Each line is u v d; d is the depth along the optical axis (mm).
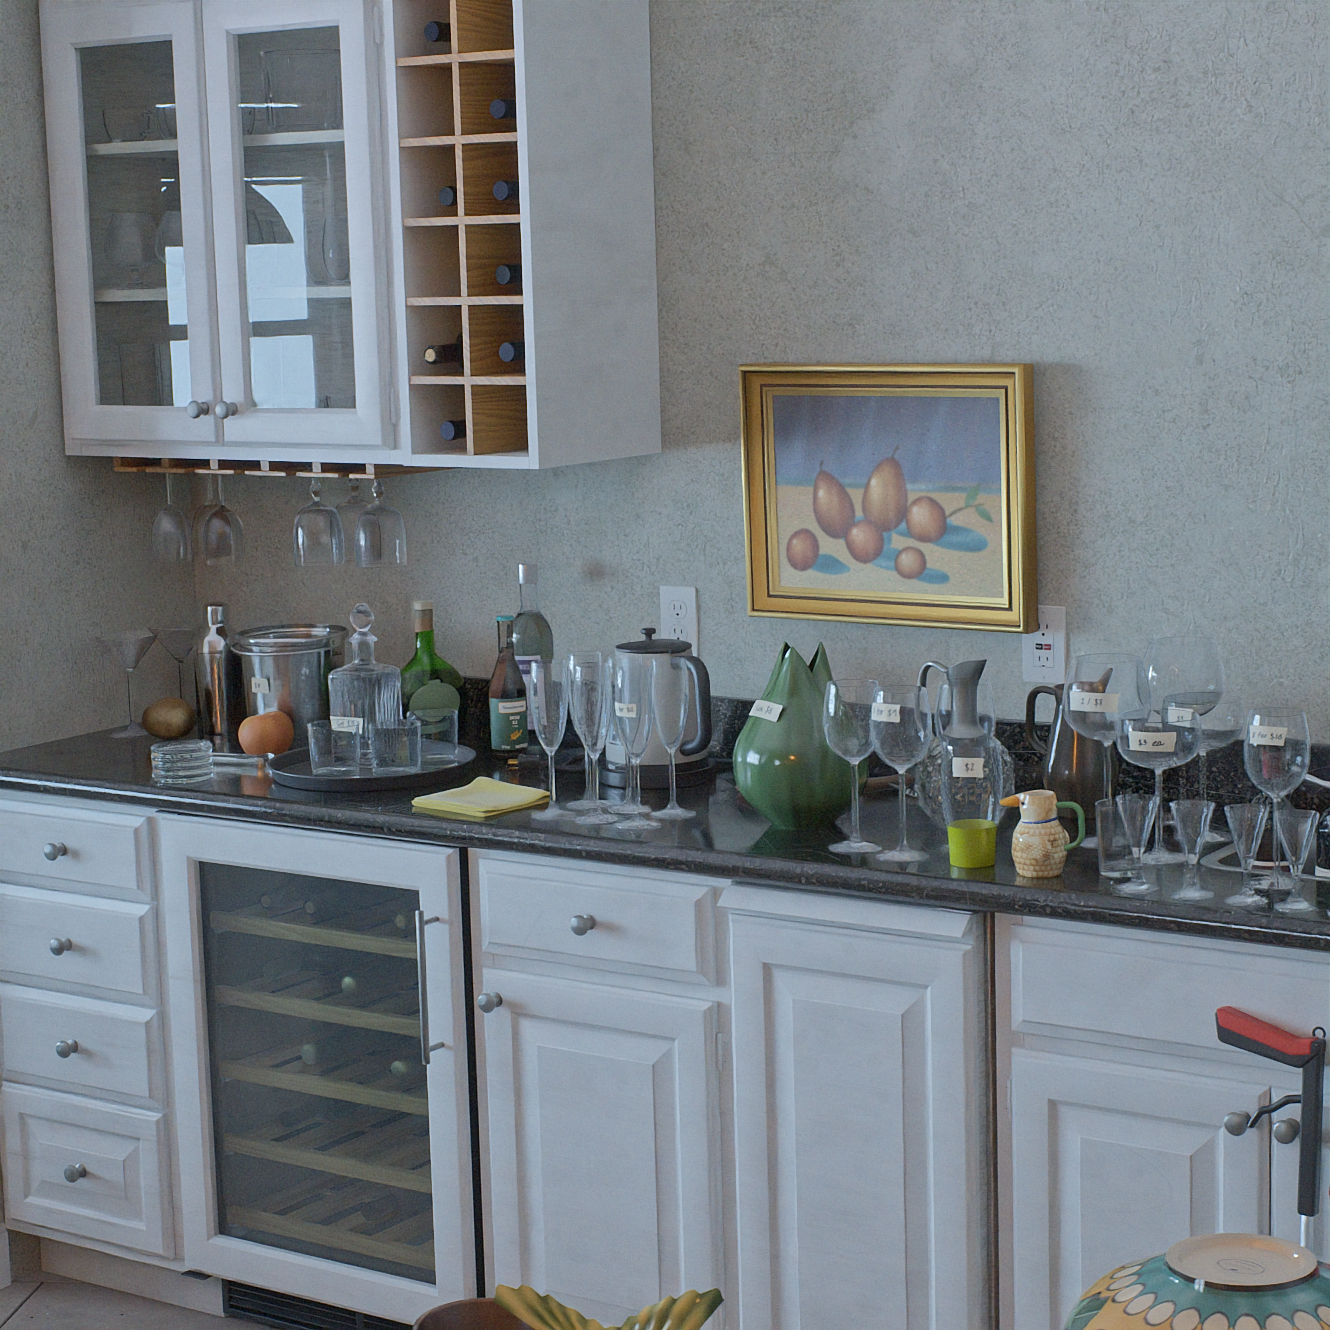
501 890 4109
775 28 4310
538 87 4213
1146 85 3983
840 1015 3788
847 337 4314
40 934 4680
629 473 4578
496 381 4296
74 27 4689
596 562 4640
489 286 4348
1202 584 4040
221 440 4642
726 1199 3982
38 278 4803
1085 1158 3625
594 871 4029
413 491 4838
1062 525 4152
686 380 4491
